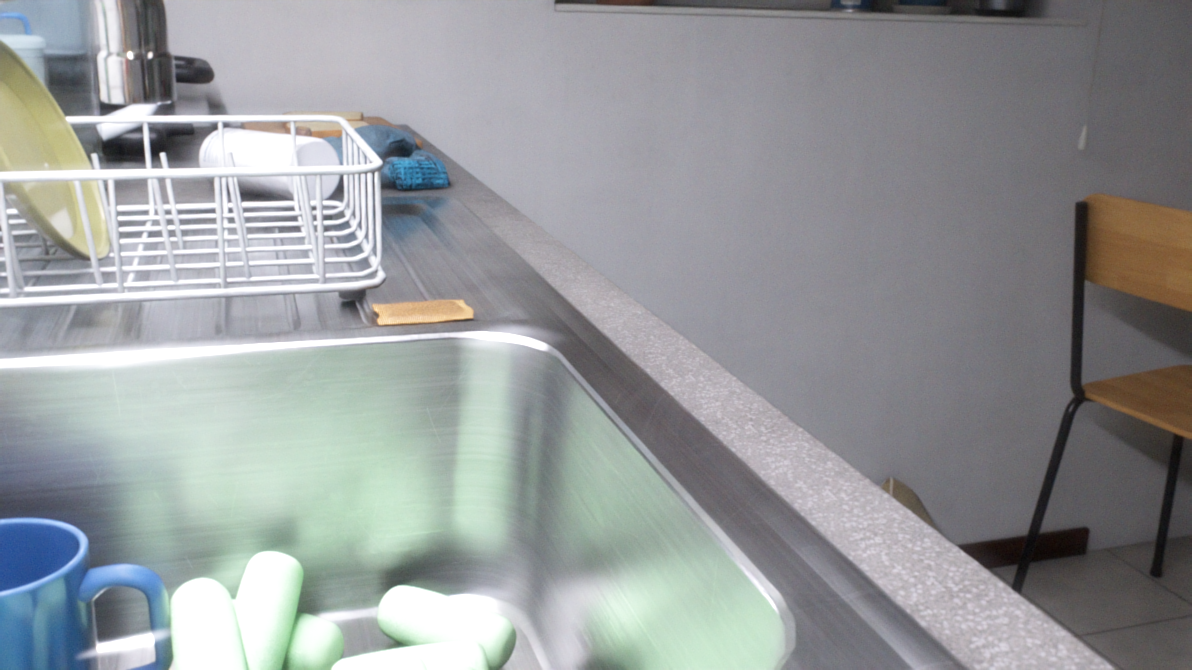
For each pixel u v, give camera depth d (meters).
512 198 1.769
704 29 1.786
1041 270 2.123
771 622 0.373
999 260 2.087
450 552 0.677
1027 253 2.102
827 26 1.848
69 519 0.605
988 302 2.106
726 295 1.933
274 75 1.610
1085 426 2.268
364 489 0.652
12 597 0.498
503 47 1.698
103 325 0.666
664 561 0.464
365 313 0.697
